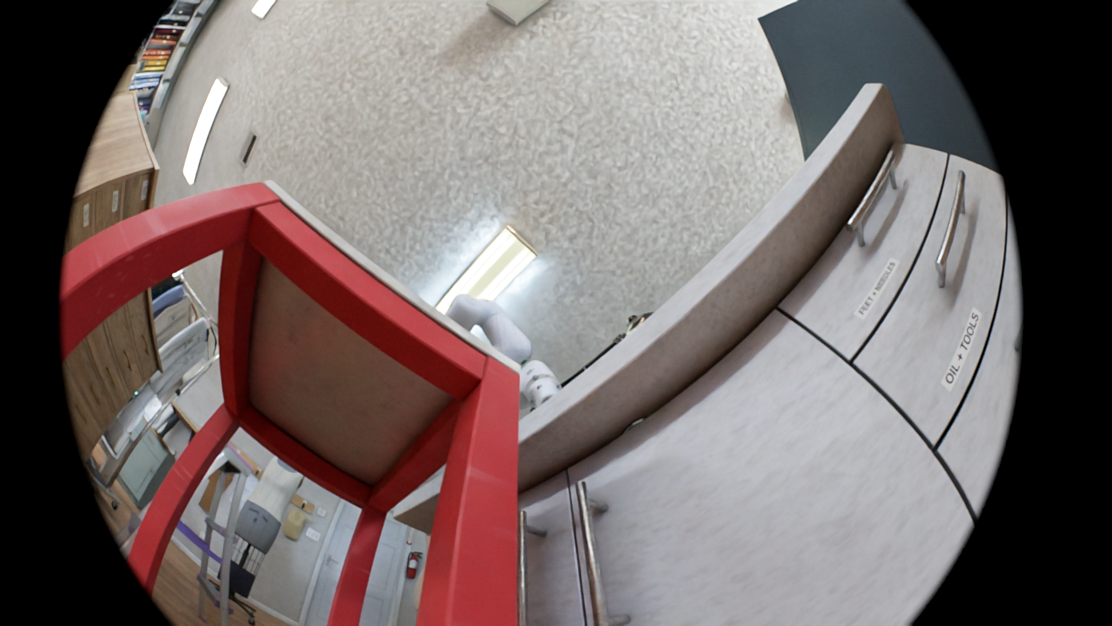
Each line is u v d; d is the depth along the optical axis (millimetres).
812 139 535
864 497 82
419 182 1817
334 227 1897
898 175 135
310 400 292
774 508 140
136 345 319
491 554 116
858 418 121
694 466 224
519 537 261
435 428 273
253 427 282
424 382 279
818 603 55
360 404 293
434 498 395
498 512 142
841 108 352
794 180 224
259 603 763
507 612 90
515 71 1502
